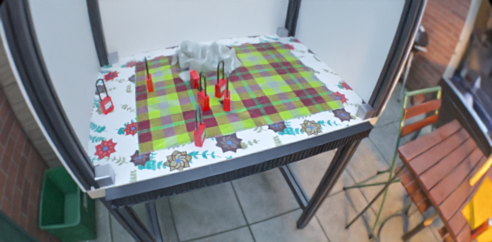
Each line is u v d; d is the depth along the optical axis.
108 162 0.523
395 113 2.199
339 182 1.595
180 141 0.587
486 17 2.578
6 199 0.665
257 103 0.705
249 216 1.397
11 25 0.182
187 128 0.619
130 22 0.779
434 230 1.293
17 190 0.787
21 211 0.771
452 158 0.839
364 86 0.745
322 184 1.024
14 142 0.844
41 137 1.040
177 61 0.845
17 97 0.814
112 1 0.688
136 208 1.355
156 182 0.506
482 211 0.623
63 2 0.408
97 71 0.762
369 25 0.642
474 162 0.827
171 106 0.673
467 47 3.016
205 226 1.330
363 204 1.475
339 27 0.776
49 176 1.162
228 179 0.569
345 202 1.484
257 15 0.964
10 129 0.816
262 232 1.328
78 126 0.501
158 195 0.519
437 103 1.038
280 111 0.688
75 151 0.376
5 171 0.712
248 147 0.590
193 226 1.322
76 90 0.517
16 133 0.877
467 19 1.431
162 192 0.517
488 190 0.698
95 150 0.543
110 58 0.808
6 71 0.693
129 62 0.837
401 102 2.355
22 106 0.861
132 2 0.727
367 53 0.690
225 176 0.556
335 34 0.808
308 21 0.934
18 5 0.168
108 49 0.813
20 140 0.913
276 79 0.799
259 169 0.588
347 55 0.782
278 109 0.693
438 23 1.828
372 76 0.698
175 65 0.825
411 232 1.137
